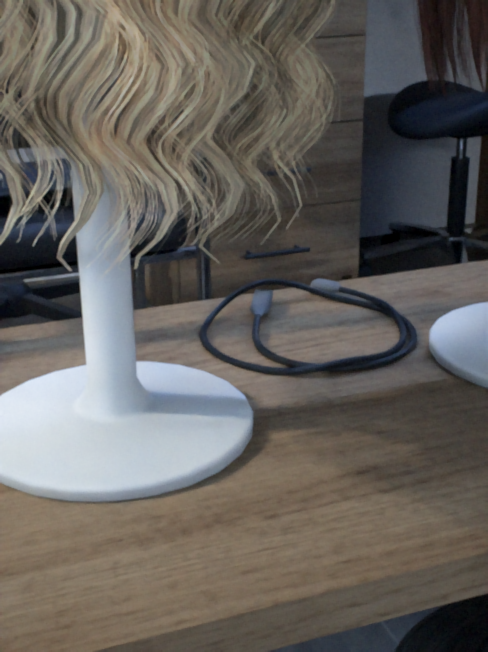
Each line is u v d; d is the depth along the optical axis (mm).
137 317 691
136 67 352
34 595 403
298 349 634
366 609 413
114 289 494
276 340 649
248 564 420
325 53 2298
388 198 3104
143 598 400
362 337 651
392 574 413
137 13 353
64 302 2608
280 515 455
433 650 708
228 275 2407
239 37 389
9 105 359
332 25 2280
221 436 507
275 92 394
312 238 2453
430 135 2483
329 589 404
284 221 2410
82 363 619
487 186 3150
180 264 2352
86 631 382
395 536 438
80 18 355
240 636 394
